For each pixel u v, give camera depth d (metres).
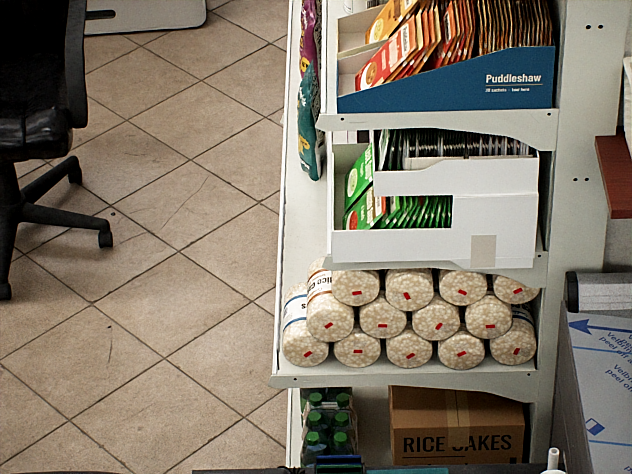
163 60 5.583
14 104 4.428
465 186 3.048
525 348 3.354
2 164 4.648
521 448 3.578
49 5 4.557
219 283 4.620
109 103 5.380
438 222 3.114
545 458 3.538
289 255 3.708
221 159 5.104
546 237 3.171
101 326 4.489
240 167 5.067
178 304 4.553
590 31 2.828
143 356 4.385
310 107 3.795
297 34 4.480
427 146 3.022
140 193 4.975
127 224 4.853
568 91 2.910
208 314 4.514
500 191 3.056
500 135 3.021
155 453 4.095
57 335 4.465
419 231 3.109
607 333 3.087
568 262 3.173
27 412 4.227
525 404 3.658
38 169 5.093
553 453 2.938
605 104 2.928
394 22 3.032
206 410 4.212
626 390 2.966
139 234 4.812
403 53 2.901
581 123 2.956
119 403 4.243
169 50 5.634
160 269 4.679
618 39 2.839
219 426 4.164
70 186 5.016
